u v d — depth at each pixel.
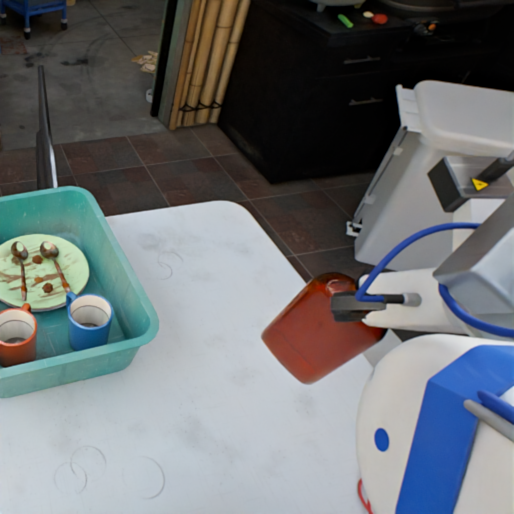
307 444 0.726
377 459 0.218
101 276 0.948
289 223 2.201
